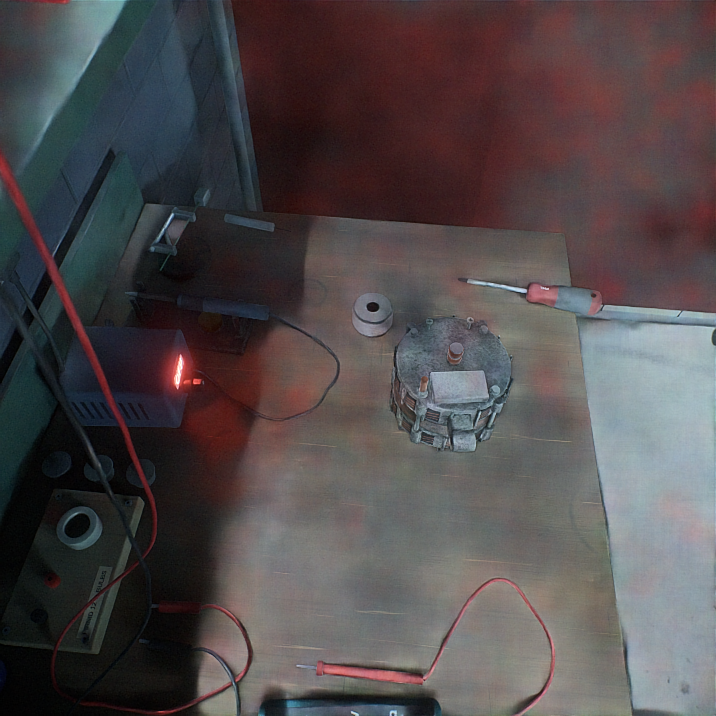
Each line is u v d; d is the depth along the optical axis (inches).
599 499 28.14
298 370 32.02
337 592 25.65
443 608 25.33
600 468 67.44
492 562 26.44
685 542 62.81
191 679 23.72
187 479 28.46
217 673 23.85
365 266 36.32
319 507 27.76
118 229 35.89
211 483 28.36
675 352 76.61
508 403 31.02
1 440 26.39
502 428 30.20
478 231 38.14
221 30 42.42
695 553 62.18
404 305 34.64
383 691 23.57
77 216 33.42
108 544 25.82
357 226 38.26
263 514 27.54
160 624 24.85
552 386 31.64
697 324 63.05
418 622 25.01
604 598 25.64
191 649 24.09
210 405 30.75
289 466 28.90
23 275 28.96
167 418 28.81
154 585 25.72
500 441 29.78
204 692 23.48
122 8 12.67
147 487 17.79
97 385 27.43
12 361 27.43
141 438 29.65
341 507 27.77
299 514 27.56
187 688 23.55
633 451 68.67
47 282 31.03
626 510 64.70
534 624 25.02
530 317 34.24
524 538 27.06
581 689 23.69
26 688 23.48
